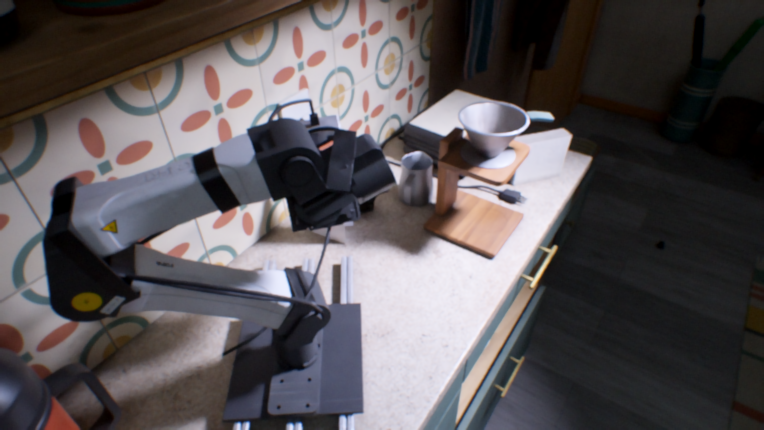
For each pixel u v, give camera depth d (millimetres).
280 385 713
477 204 1059
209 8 443
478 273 925
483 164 882
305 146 506
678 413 1636
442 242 991
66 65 363
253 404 702
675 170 2685
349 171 547
